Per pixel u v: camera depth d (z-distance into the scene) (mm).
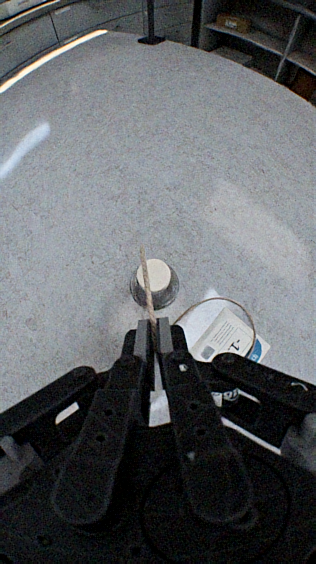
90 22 524
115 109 355
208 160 323
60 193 317
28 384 261
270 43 838
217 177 316
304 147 333
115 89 371
